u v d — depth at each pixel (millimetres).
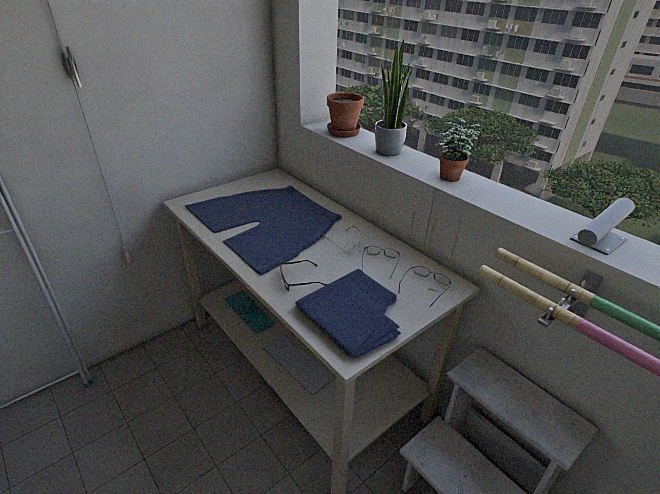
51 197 1611
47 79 1446
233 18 1737
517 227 1271
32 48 1388
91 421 1817
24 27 1354
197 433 1778
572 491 1465
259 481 1626
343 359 1164
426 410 1794
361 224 1745
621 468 1293
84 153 1613
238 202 1863
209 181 1999
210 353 2125
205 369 2045
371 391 1725
